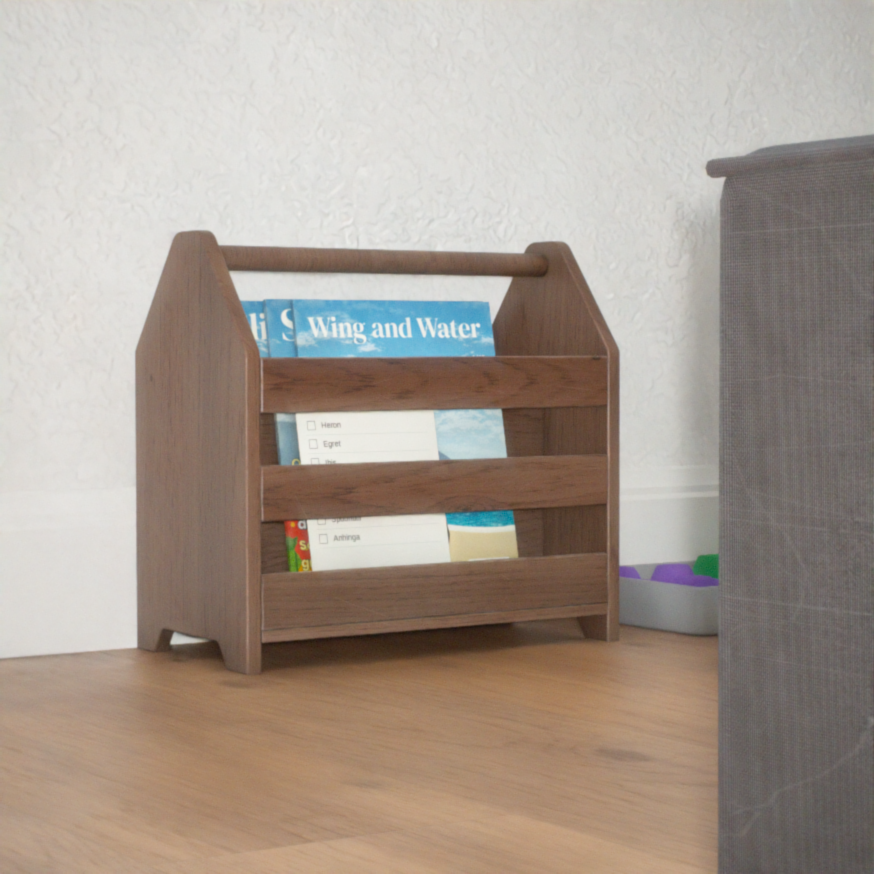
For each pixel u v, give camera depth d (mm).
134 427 1999
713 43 2352
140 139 1993
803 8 2419
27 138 1934
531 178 2228
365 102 2120
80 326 1967
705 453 2364
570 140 2253
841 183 756
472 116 2187
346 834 1222
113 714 1625
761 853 796
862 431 750
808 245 769
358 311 1976
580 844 1197
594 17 2265
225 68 2037
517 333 2124
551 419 2083
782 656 785
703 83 2346
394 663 1886
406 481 1896
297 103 2079
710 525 2352
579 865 1148
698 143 2345
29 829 1237
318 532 1915
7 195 1926
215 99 2032
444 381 1914
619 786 1355
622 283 2296
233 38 2040
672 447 2339
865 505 750
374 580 1882
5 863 1155
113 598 1977
